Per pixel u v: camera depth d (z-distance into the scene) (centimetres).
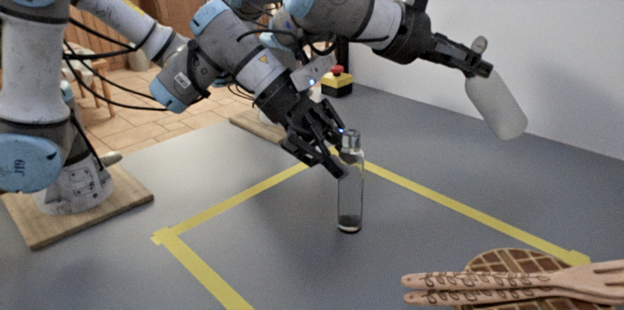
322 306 54.3
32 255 64.1
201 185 80.9
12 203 74.6
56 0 49.8
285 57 95.9
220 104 352.0
